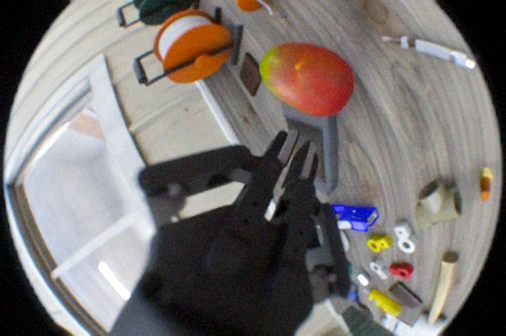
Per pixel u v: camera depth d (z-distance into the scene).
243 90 0.557
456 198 0.123
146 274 0.051
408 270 0.246
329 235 0.089
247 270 0.065
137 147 0.517
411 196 0.213
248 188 0.078
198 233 0.066
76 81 0.398
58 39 0.309
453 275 0.119
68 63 0.381
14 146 0.253
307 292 0.069
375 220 0.304
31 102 0.303
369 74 0.186
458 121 0.096
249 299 0.059
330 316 0.758
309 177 0.112
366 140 0.259
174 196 0.072
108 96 0.456
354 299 0.567
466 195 0.108
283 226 0.090
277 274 0.061
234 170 0.096
